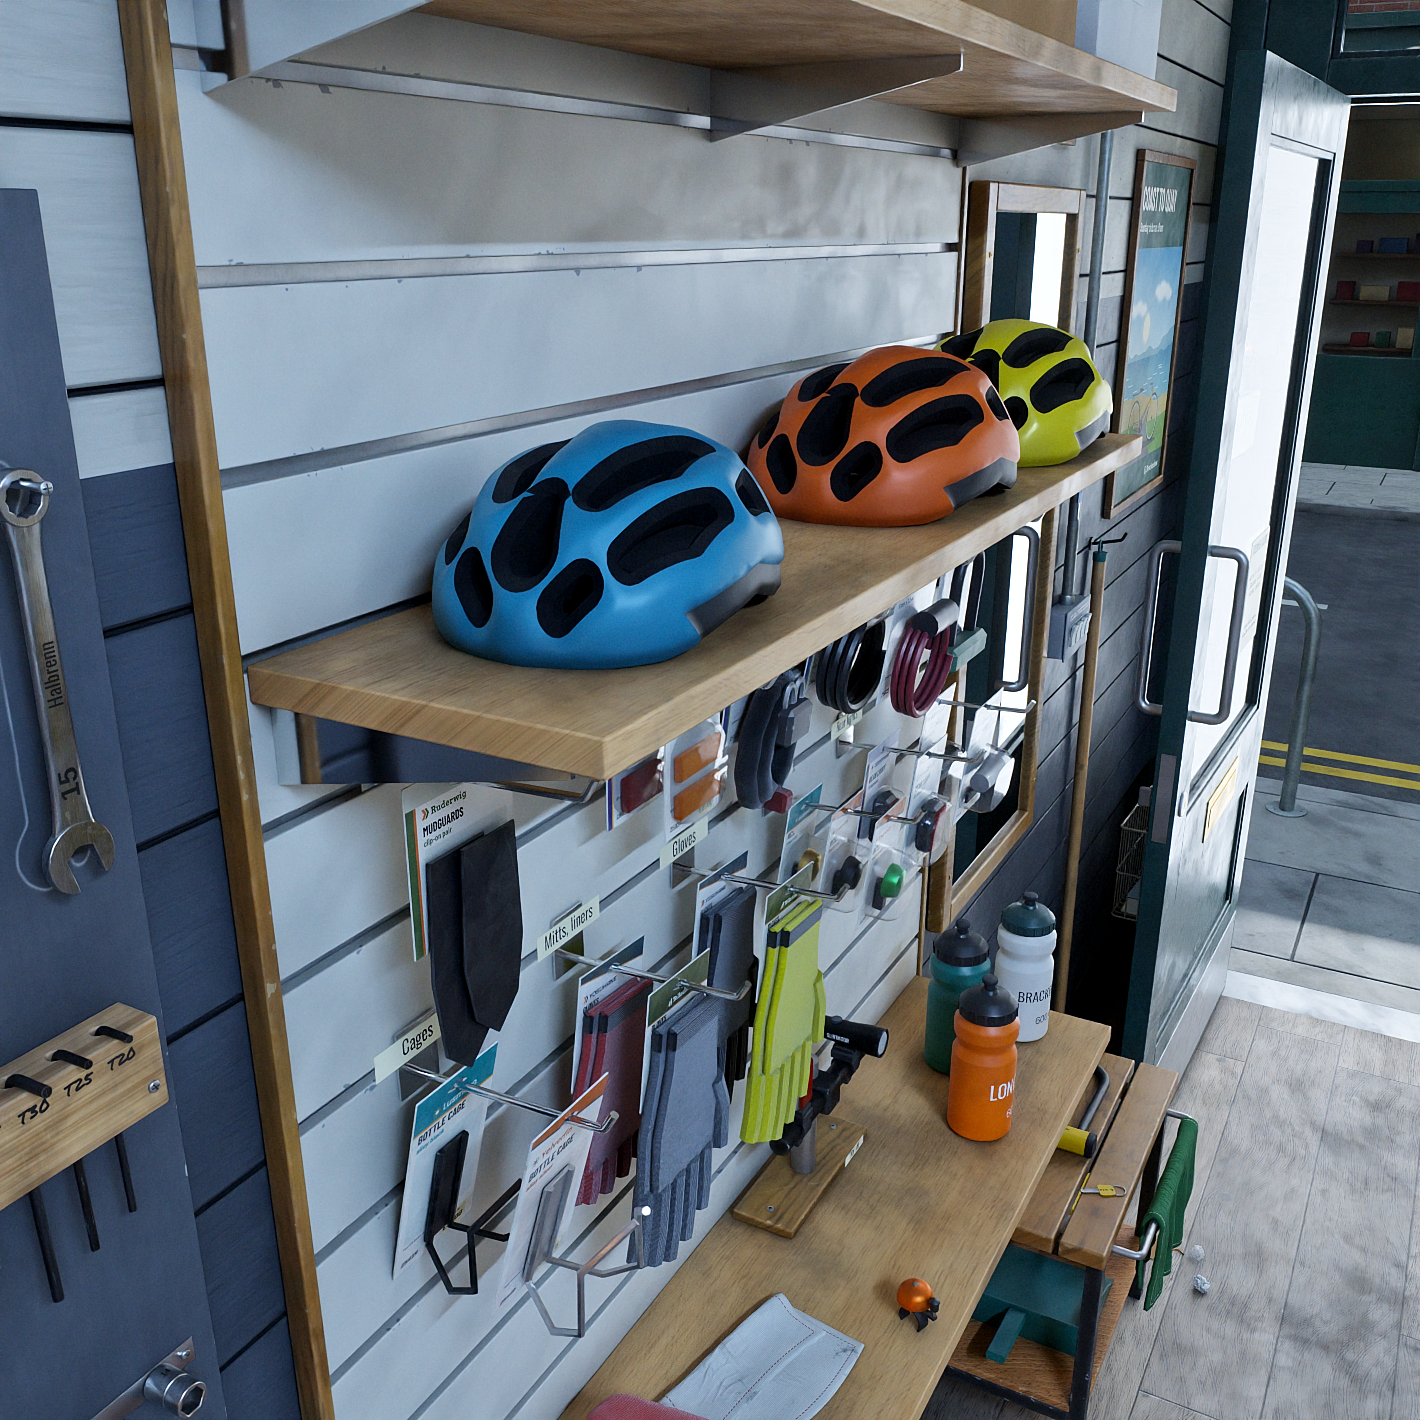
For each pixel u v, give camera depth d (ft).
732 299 3.750
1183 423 10.111
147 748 2.344
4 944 2.089
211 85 2.137
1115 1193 6.801
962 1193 4.845
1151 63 4.555
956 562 3.409
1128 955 11.727
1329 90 8.370
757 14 2.558
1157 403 9.039
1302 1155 9.436
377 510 2.661
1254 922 12.601
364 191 2.491
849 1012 5.558
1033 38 3.278
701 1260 4.532
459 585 2.474
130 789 2.327
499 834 2.779
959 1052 5.054
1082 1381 6.786
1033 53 3.295
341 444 2.547
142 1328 2.464
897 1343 4.191
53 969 2.174
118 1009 2.272
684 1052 3.378
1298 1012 11.154
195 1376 2.602
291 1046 2.695
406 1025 3.008
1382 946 12.170
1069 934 8.938
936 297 5.099
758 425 4.009
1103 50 3.942
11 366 1.945
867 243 4.474
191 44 2.120
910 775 5.739
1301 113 7.708
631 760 2.160
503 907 2.835
